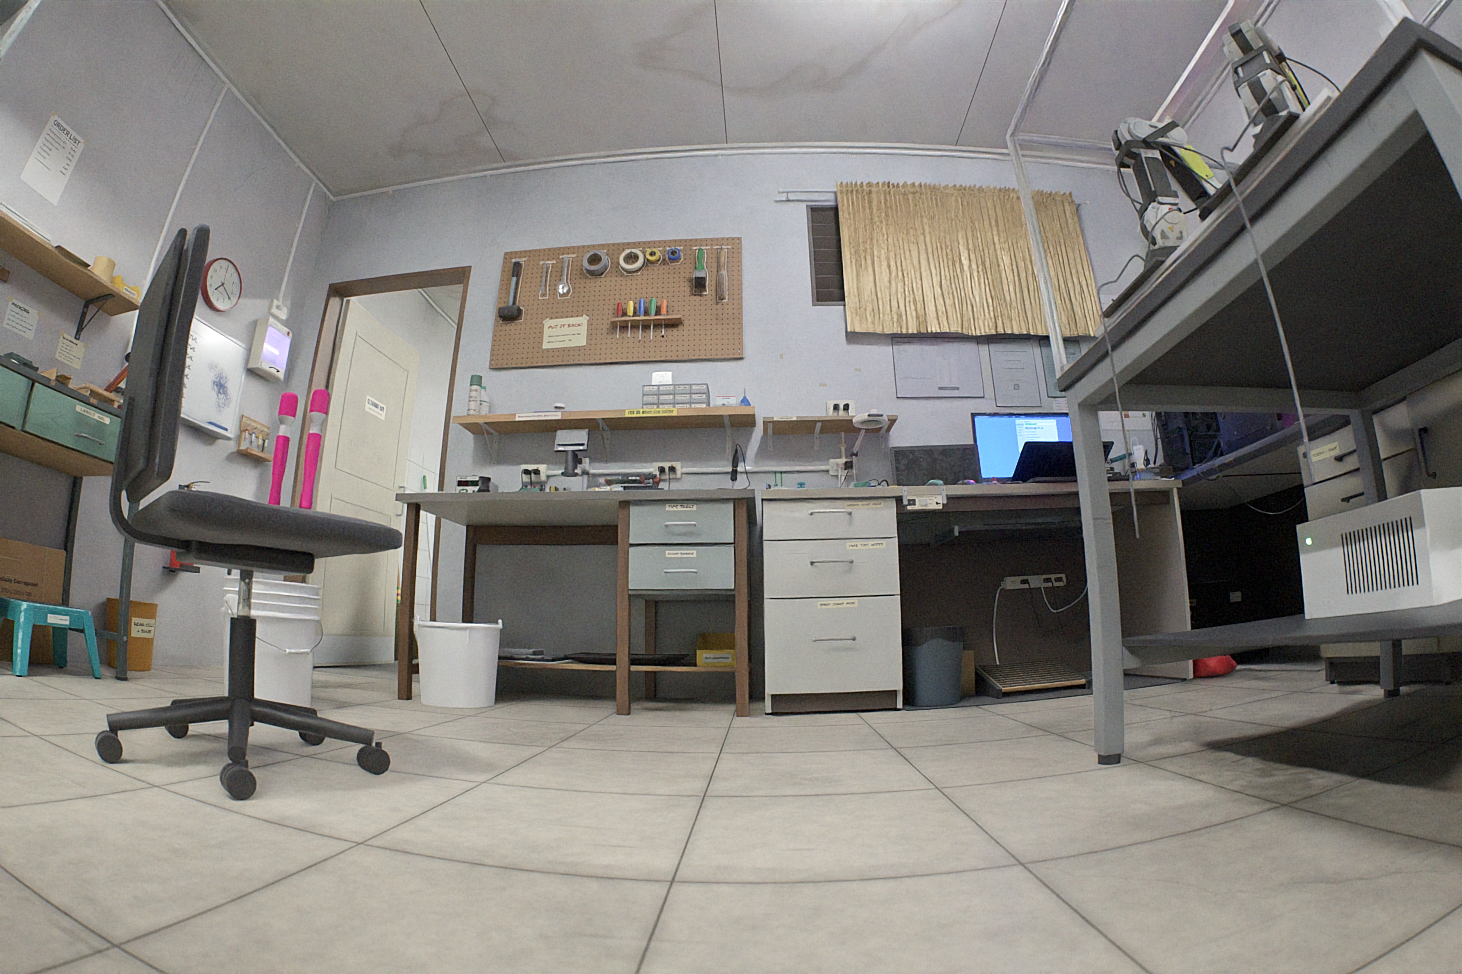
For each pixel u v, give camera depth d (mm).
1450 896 260
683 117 3013
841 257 3100
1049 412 2720
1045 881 577
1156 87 2549
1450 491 643
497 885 604
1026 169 3148
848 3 2314
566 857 714
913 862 686
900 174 3154
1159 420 2585
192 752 916
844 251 2988
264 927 403
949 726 1663
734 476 2421
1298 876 425
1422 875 315
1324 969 266
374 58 2407
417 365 4039
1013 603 2558
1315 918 340
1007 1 2218
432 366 4724
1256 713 1229
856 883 635
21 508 1412
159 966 282
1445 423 967
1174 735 1181
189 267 806
